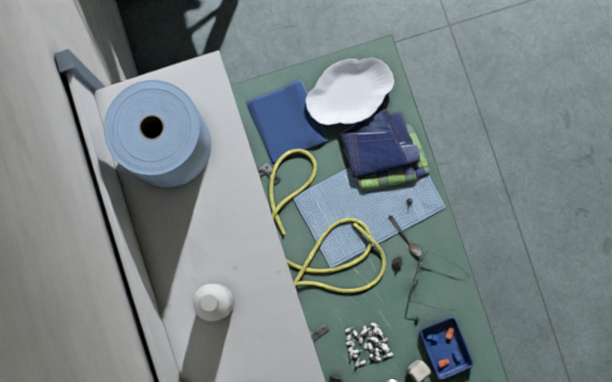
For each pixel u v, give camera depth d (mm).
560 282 3458
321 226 2622
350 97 2652
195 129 1853
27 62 1627
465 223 3478
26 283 1201
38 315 1208
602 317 3446
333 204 2628
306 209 2627
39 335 1183
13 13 1631
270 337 2053
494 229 3476
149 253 2070
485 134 3509
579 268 3463
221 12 3552
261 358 2049
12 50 1537
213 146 2092
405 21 3549
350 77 2657
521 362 3431
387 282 2612
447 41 3542
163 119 1855
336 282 2612
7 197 1239
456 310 2605
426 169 2627
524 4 3556
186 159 1848
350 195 2630
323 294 2609
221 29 3546
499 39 3543
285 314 2058
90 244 1684
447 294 2609
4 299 1088
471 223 3478
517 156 3502
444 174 3495
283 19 3549
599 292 3455
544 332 3441
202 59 2110
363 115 2622
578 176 3495
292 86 2647
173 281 2064
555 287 3457
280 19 3549
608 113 3518
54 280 1348
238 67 3532
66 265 1451
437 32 3545
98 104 2101
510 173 3496
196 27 3546
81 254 1583
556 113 3517
